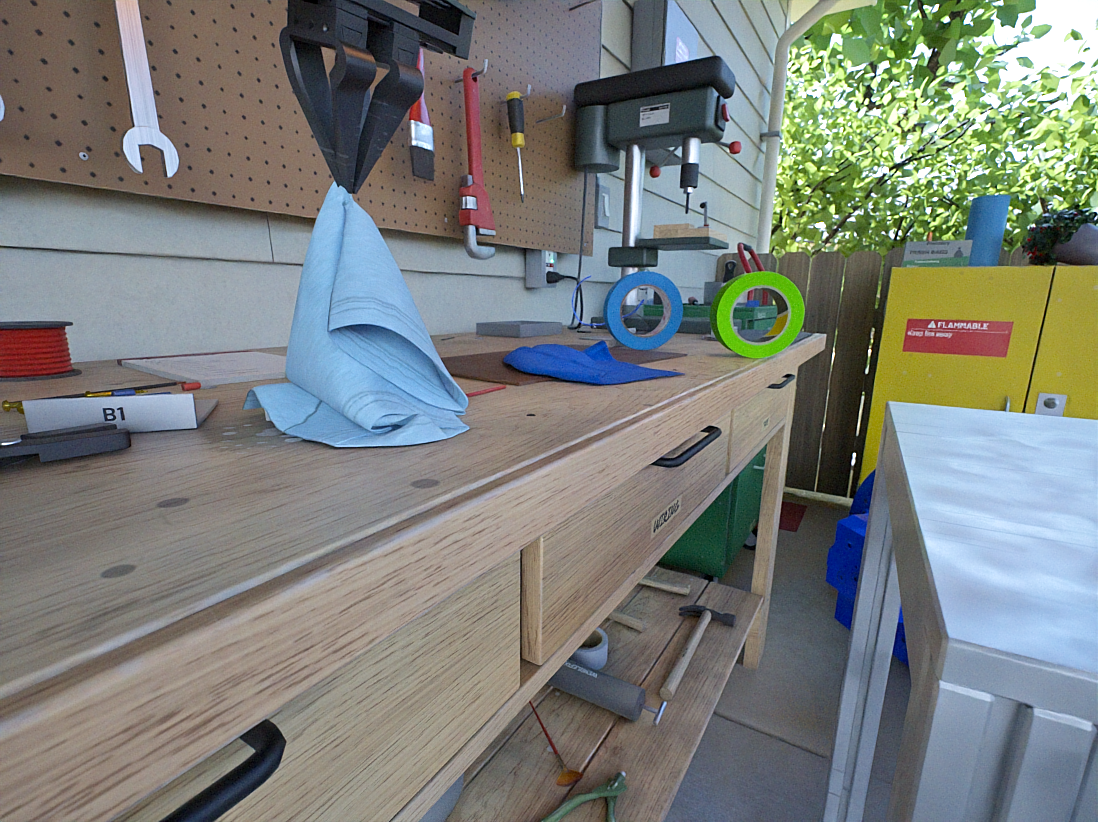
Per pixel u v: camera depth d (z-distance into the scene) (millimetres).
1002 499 299
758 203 3416
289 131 776
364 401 311
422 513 215
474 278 1252
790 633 1653
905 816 195
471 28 340
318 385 317
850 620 1666
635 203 1355
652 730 980
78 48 573
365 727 264
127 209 675
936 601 198
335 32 271
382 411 312
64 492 229
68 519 202
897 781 219
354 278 312
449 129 1036
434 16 339
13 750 110
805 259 2604
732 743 1242
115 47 599
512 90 1177
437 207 1037
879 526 577
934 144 3672
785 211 4199
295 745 231
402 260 1053
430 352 341
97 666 125
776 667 1500
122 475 251
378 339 336
